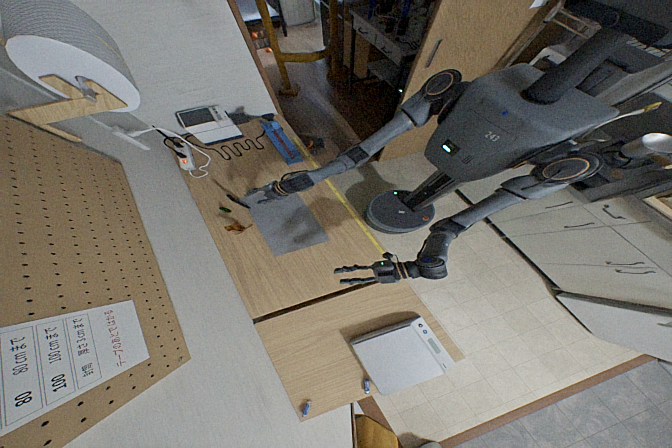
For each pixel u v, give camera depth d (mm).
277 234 677
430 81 447
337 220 696
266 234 677
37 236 258
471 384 1182
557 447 1082
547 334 1271
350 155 610
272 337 571
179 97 709
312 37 2373
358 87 2070
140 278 345
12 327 198
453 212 1571
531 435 1100
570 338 1263
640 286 908
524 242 1313
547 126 340
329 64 2200
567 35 927
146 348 288
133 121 696
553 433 1102
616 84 342
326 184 747
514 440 1093
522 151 402
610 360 1220
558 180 387
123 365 254
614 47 268
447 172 590
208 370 376
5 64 394
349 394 524
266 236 675
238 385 413
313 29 2429
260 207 713
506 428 1111
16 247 235
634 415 1128
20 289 218
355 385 531
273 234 677
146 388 261
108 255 322
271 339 569
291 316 590
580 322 1294
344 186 1658
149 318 318
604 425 1113
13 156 290
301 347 562
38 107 341
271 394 479
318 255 653
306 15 2398
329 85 2083
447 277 1397
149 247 402
